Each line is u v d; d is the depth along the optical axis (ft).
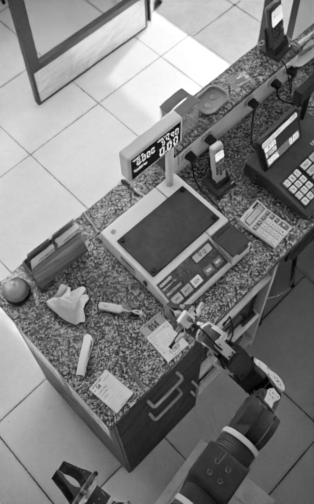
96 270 6.459
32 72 10.826
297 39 8.030
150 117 11.370
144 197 6.528
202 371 7.732
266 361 9.068
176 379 6.472
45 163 10.913
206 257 6.235
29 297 6.325
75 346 6.057
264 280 7.087
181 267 6.144
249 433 4.699
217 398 8.819
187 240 6.238
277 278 9.719
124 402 5.749
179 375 6.211
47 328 6.156
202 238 6.268
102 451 8.499
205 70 11.909
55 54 10.971
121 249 6.228
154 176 7.025
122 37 12.072
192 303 6.252
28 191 10.631
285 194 6.649
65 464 5.100
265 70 7.133
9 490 8.281
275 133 6.579
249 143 7.223
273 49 7.098
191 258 6.188
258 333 9.282
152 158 5.793
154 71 11.927
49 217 10.364
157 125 5.674
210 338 5.167
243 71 7.128
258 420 4.707
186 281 6.129
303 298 9.543
